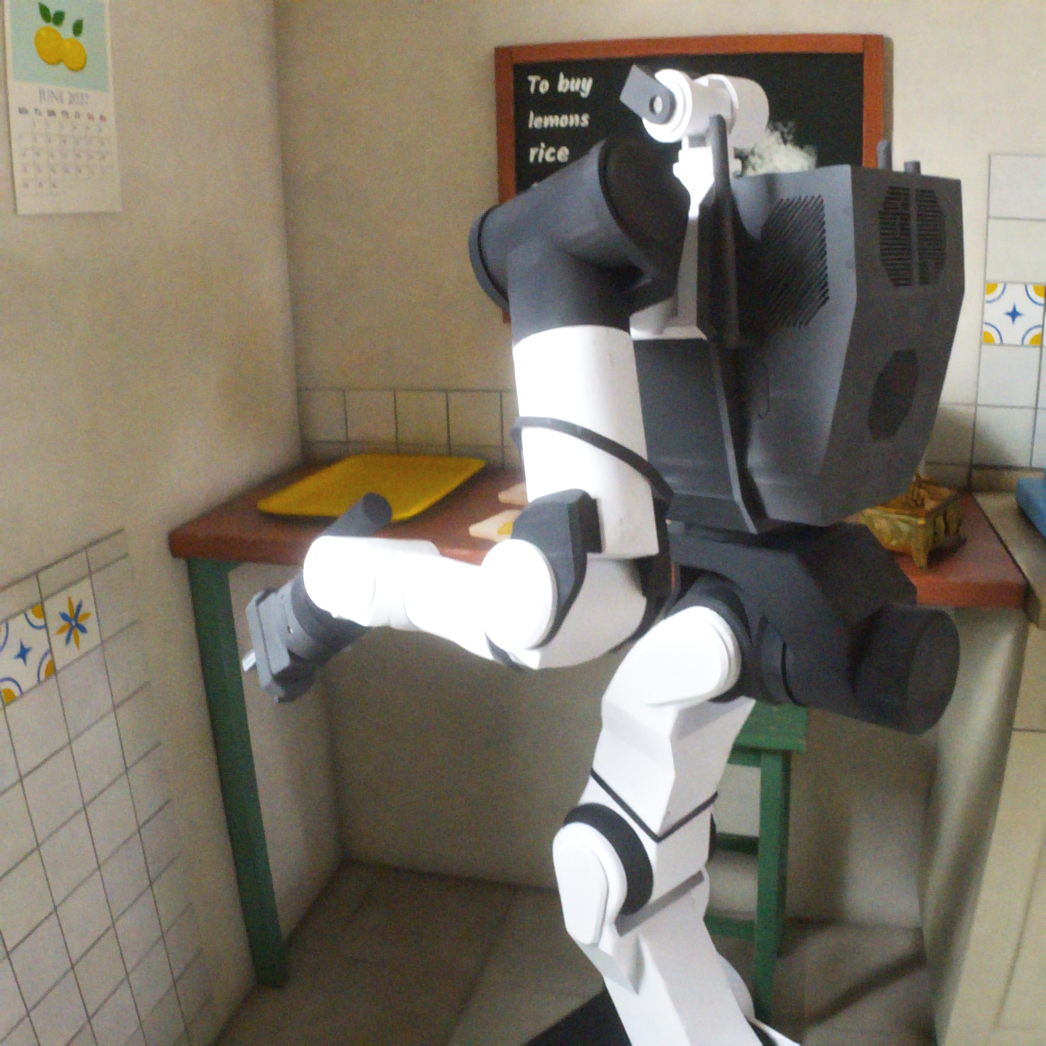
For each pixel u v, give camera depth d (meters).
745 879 1.900
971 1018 1.327
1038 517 1.314
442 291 1.703
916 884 1.781
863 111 1.430
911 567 1.214
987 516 1.423
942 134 1.424
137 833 1.385
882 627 0.831
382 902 1.988
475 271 0.763
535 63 1.536
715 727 1.052
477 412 1.746
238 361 1.620
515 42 1.545
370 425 1.805
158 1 1.306
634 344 0.851
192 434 1.501
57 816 1.211
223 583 1.522
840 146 1.459
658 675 0.970
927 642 0.816
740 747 1.434
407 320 1.735
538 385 0.709
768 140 1.484
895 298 0.751
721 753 1.095
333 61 1.627
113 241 1.276
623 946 1.132
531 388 0.715
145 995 1.399
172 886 1.474
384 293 1.731
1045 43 1.339
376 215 1.692
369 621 0.842
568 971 1.780
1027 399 1.502
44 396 1.171
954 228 0.809
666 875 1.115
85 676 1.265
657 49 1.474
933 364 0.841
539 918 1.931
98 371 1.270
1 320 1.086
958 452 1.556
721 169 0.728
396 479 1.697
